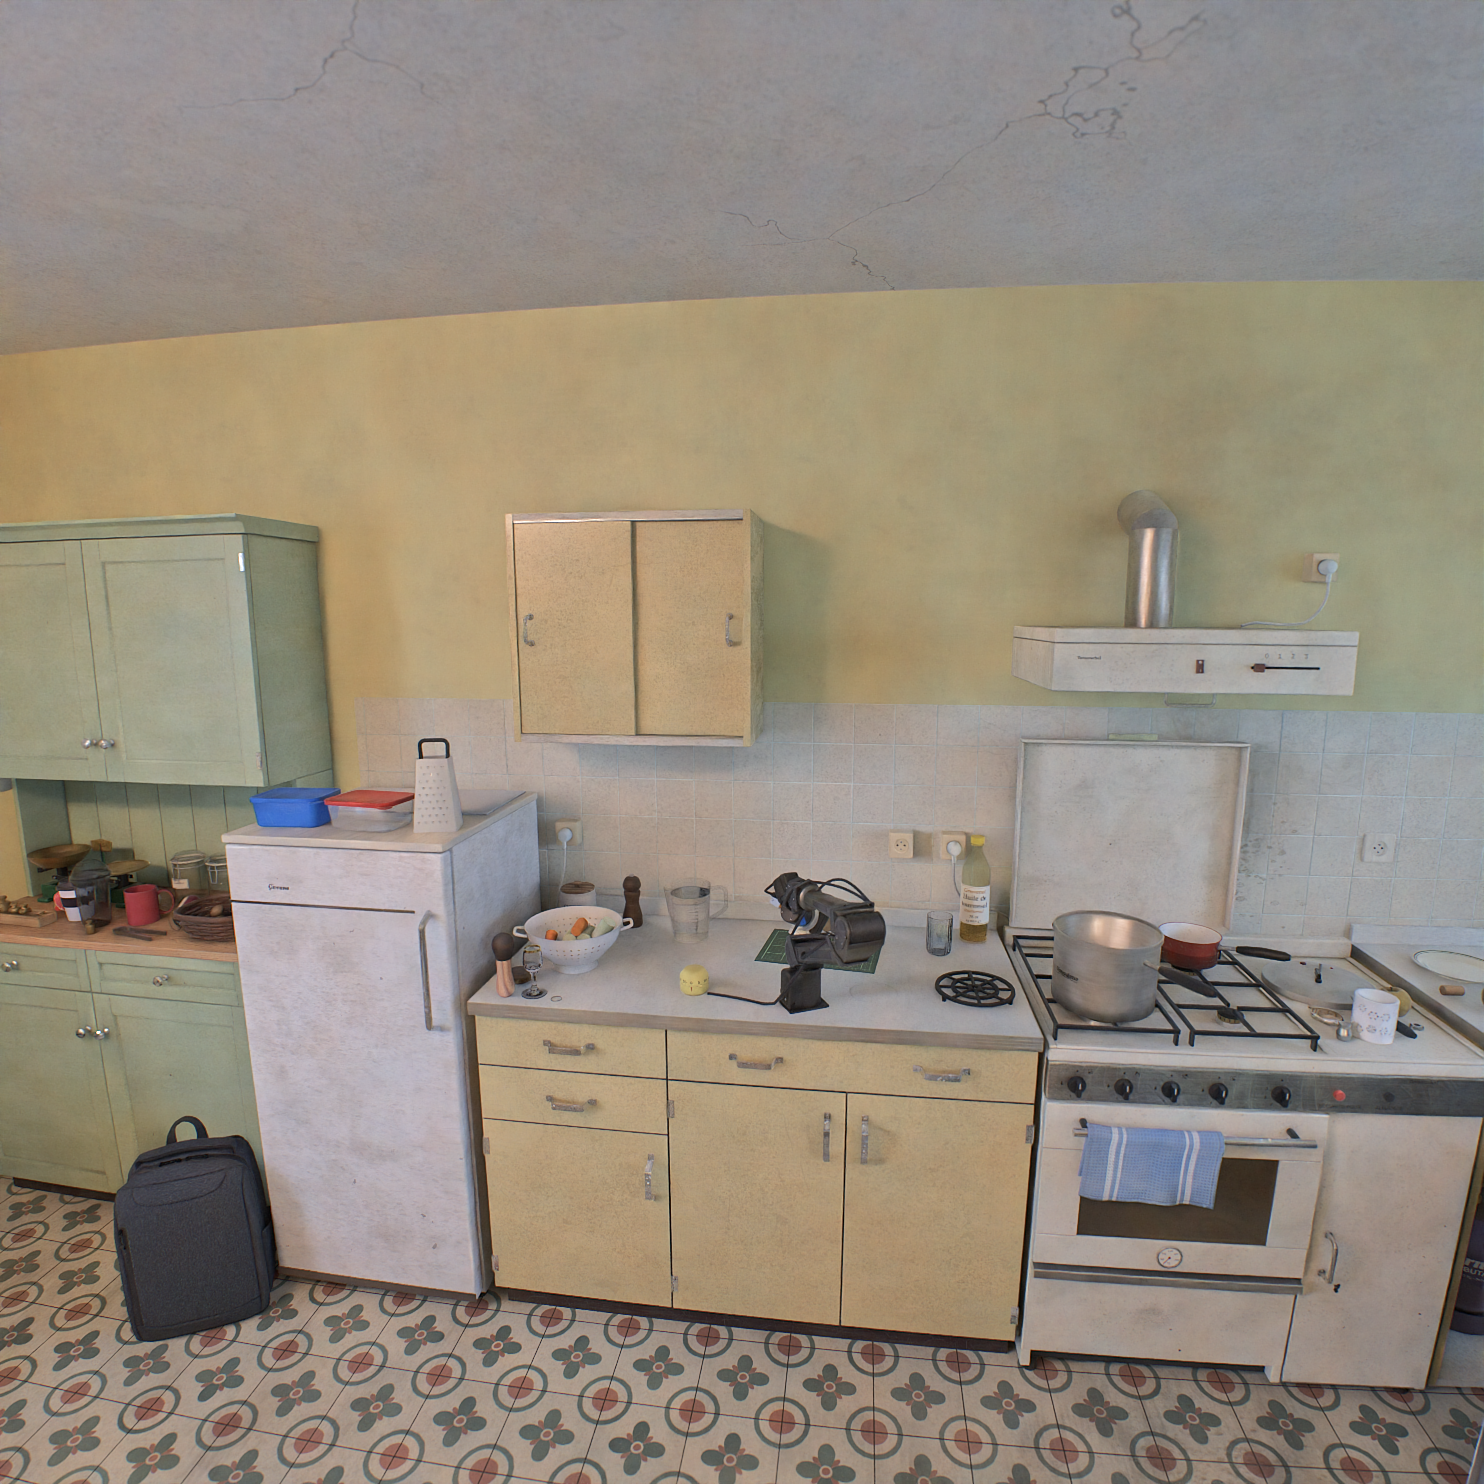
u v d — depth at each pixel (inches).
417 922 72.17
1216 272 74.28
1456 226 63.12
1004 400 80.66
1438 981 74.34
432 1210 76.92
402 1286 78.83
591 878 94.41
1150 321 77.75
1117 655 65.55
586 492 87.51
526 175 58.52
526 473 88.02
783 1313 74.23
